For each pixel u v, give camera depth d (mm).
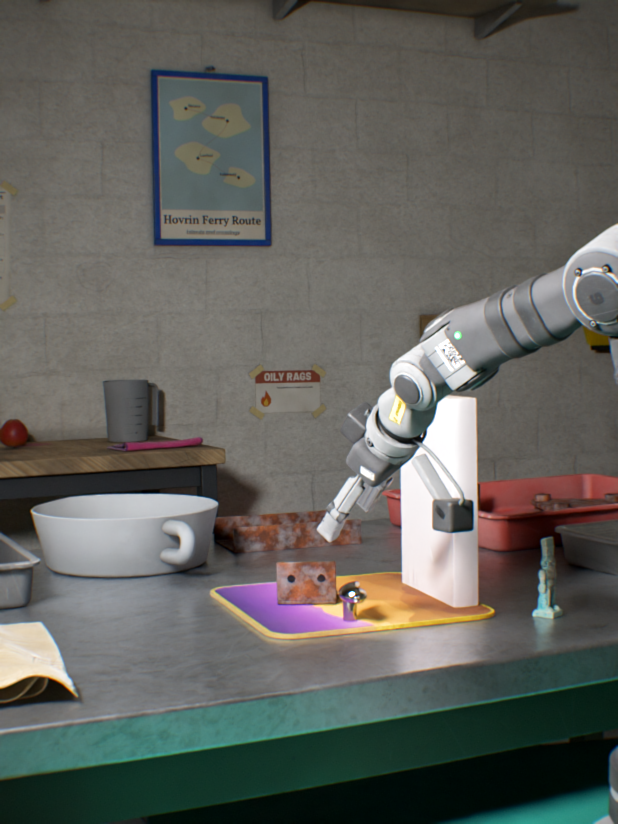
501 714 1006
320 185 3518
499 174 3760
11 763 819
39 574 1371
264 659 991
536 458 3862
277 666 969
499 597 1202
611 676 1022
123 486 2827
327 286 3541
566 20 3839
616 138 3937
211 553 1489
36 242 3195
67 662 990
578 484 1816
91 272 3259
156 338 3341
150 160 3310
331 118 3522
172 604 1205
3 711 858
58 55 3193
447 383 892
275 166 3459
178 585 1298
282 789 928
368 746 957
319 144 3511
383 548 1498
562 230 3864
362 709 927
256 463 3477
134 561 1337
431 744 980
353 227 3566
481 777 1119
